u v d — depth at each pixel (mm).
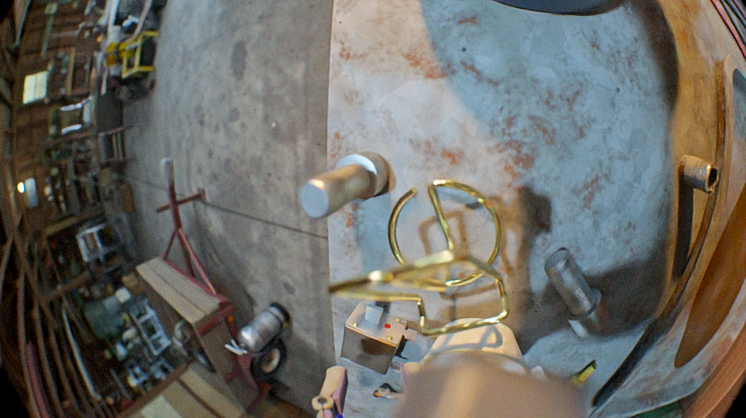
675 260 101
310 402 2105
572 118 120
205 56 1360
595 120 114
